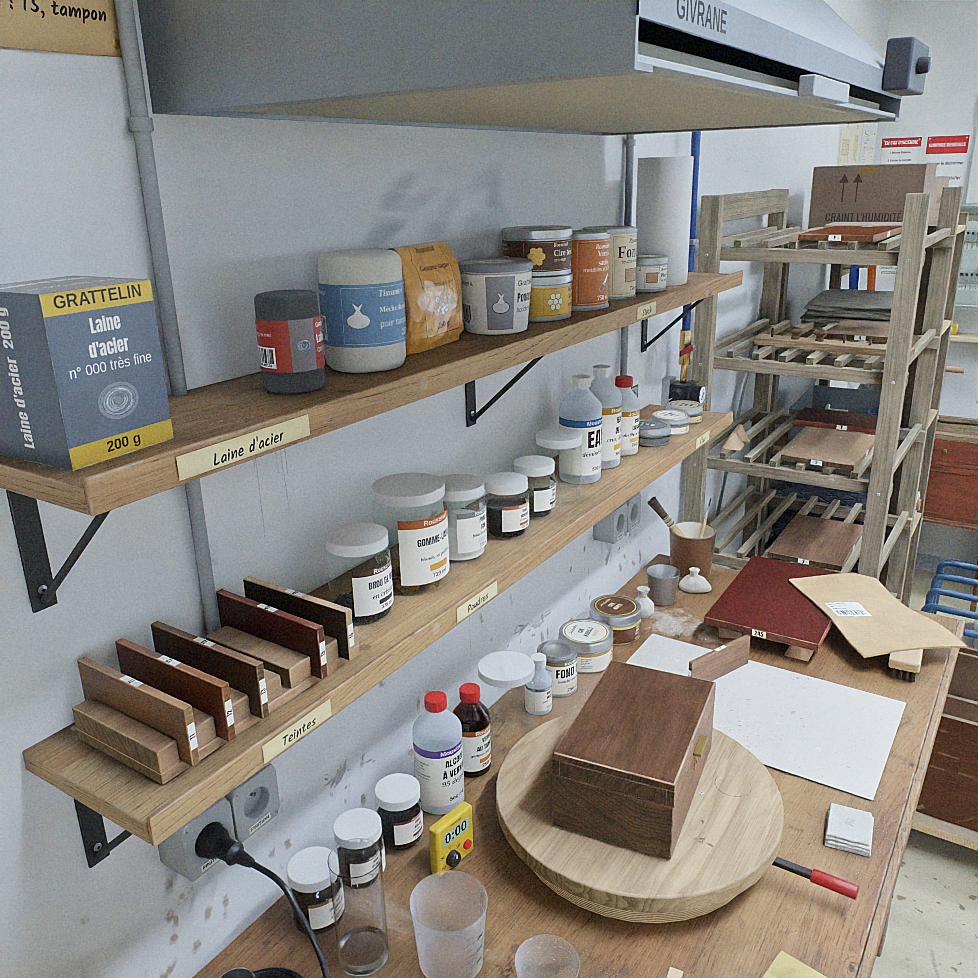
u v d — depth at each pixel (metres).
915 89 1.242
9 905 0.845
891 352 1.884
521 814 1.189
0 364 0.671
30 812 0.848
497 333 1.187
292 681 0.893
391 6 0.659
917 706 1.522
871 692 1.566
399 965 1.048
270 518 1.054
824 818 1.266
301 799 1.189
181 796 0.749
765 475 2.151
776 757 1.395
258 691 0.835
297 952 1.069
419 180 1.185
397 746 1.365
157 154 0.847
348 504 1.171
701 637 1.765
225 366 0.959
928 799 2.296
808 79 0.893
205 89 0.789
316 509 1.120
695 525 2.068
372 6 0.668
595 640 1.642
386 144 1.118
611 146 1.640
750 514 2.493
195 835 0.970
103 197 0.808
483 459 1.440
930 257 2.352
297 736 0.860
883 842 1.219
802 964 1.022
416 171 1.177
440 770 1.264
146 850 0.977
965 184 3.474
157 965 1.018
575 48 0.591
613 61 0.579
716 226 2.011
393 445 1.232
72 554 0.757
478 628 1.517
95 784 0.779
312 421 0.808
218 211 0.918
